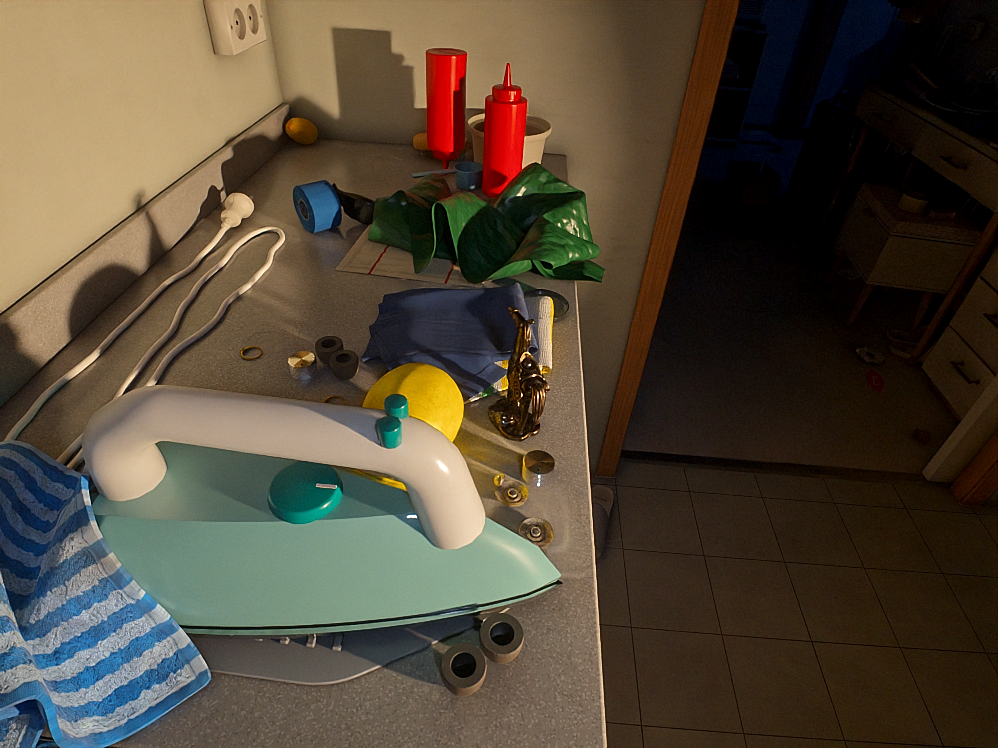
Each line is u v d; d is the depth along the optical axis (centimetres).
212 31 76.1
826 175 294.3
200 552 30.1
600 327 127.0
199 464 33.5
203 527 30.4
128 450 29.1
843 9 358.7
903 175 273.0
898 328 221.6
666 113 97.6
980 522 149.3
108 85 58.7
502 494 43.1
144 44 63.5
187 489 32.1
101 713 29.3
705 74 92.3
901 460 166.1
